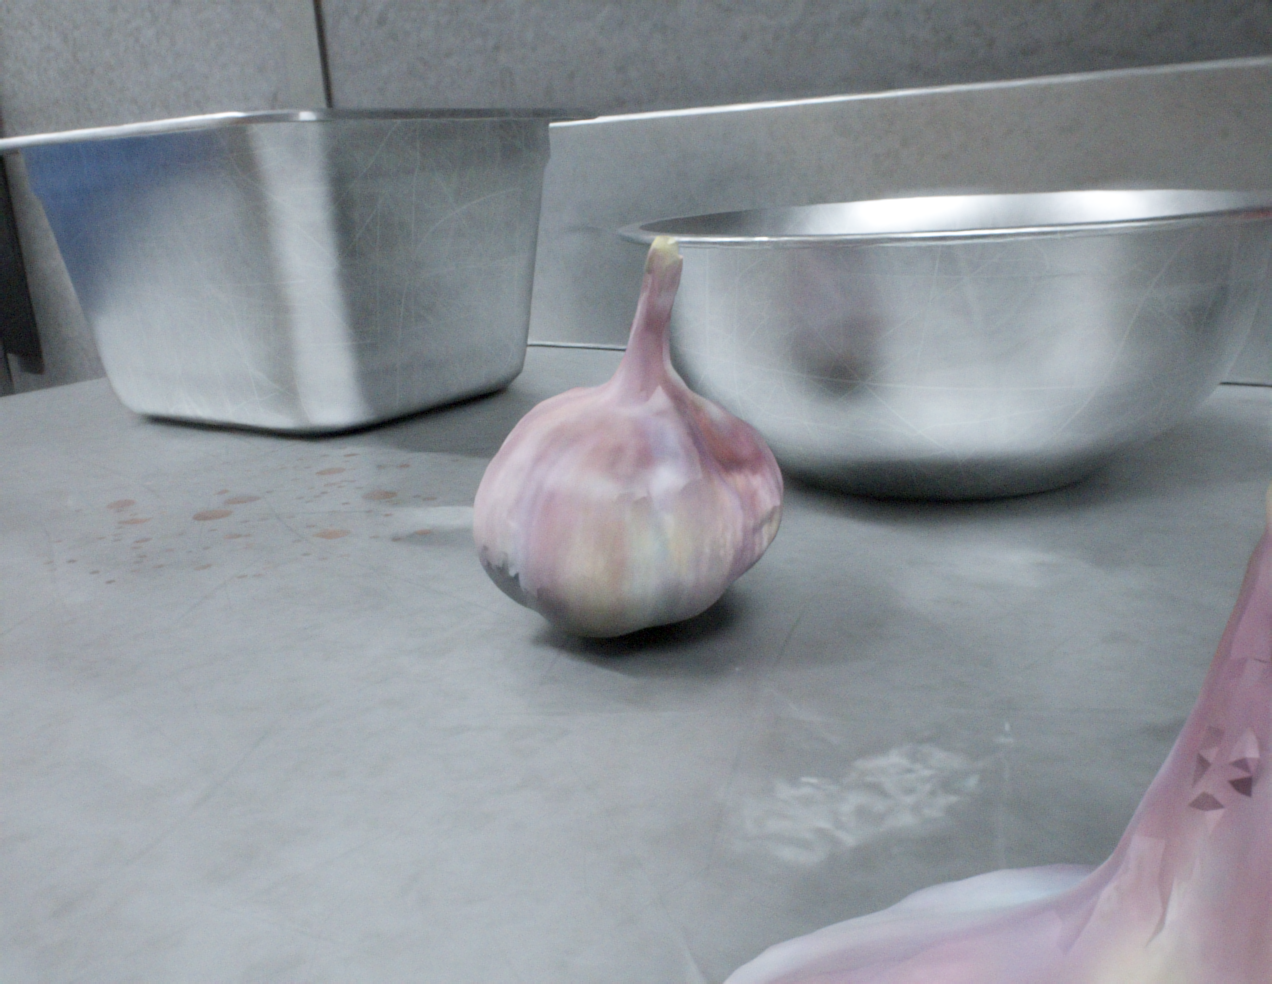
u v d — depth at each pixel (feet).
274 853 0.488
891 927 0.226
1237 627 0.178
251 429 1.309
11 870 0.487
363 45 1.957
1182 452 1.006
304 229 1.154
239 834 0.504
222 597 0.796
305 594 0.792
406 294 1.261
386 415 1.291
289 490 1.063
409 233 1.243
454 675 0.650
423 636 0.708
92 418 1.463
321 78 2.025
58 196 1.312
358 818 0.511
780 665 0.637
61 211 1.322
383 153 1.183
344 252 1.180
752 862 0.461
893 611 0.701
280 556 0.876
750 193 1.534
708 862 0.463
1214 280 0.786
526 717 0.595
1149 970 0.175
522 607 0.744
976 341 0.764
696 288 0.862
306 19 2.009
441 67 1.869
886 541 0.826
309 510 0.994
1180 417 0.868
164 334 1.303
